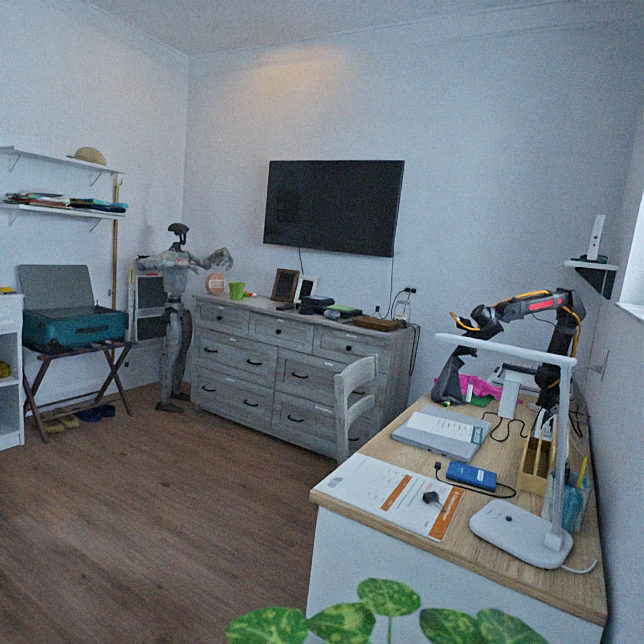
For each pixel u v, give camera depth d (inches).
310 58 110.21
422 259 101.46
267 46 113.11
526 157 88.36
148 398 127.29
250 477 91.24
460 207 95.95
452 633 13.55
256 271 126.27
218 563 66.16
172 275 114.79
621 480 33.90
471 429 51.53
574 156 84.12
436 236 99.27
